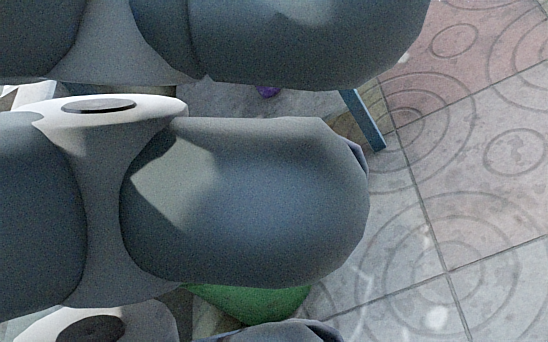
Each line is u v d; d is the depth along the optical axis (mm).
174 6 62
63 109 85
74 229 75
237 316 1195
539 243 1037
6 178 71
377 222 1241
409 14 63
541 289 987
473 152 1227
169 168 77
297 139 77
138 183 78
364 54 63
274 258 76
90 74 65
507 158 1177
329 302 1180
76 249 76
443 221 1162
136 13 64
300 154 76
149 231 78
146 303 96
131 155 78
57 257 75
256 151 76
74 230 75
